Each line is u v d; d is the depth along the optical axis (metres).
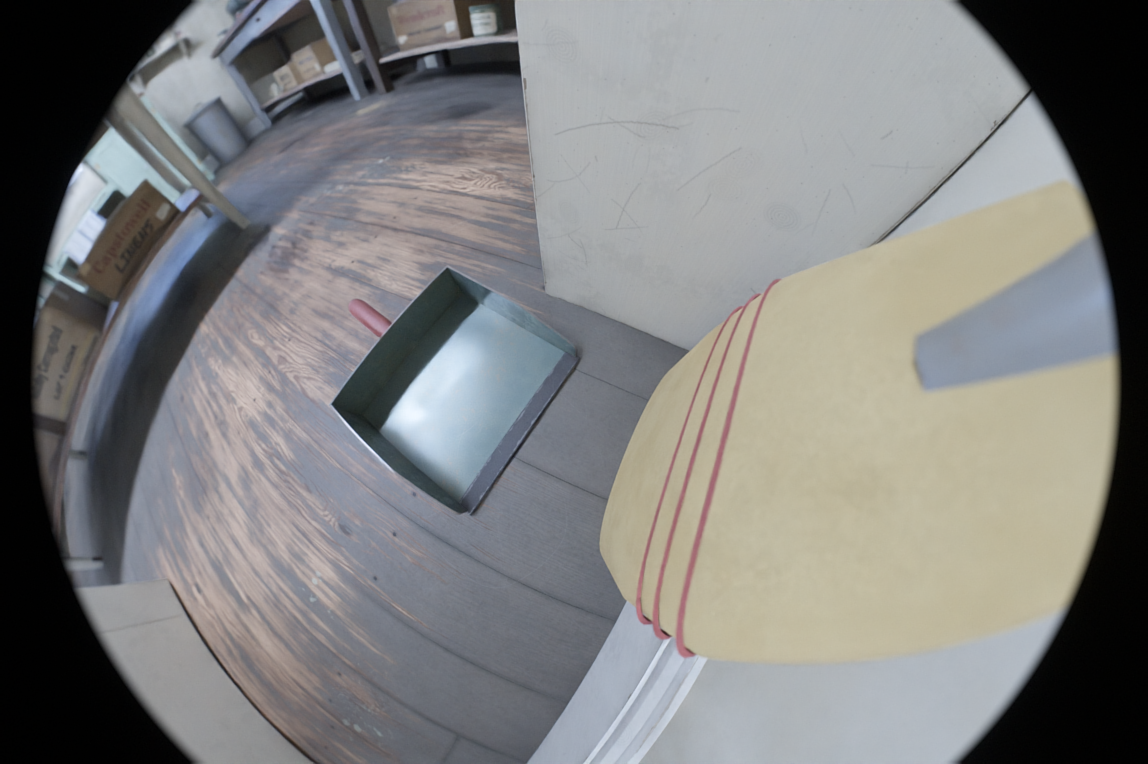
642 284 0.280
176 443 0.270
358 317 0.307
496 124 0.604
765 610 0.053
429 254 0.411
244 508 0.254
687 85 0.099
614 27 0.081
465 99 0.720
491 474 0.294
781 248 0.165
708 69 0.086
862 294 0.061
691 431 0.149
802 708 0.050
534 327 0.335
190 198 0.337
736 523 0.080
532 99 0.137
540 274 0.395
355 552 0.256
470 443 0.308
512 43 0.907
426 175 0.506
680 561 0.102
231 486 0.262
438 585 0.252
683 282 0.250
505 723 0.189
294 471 0.284
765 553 0.063
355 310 0.307
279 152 0.743
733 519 0.082
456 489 0.290
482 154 0.533
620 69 0.103
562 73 0.115
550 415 0.324
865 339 0.056
